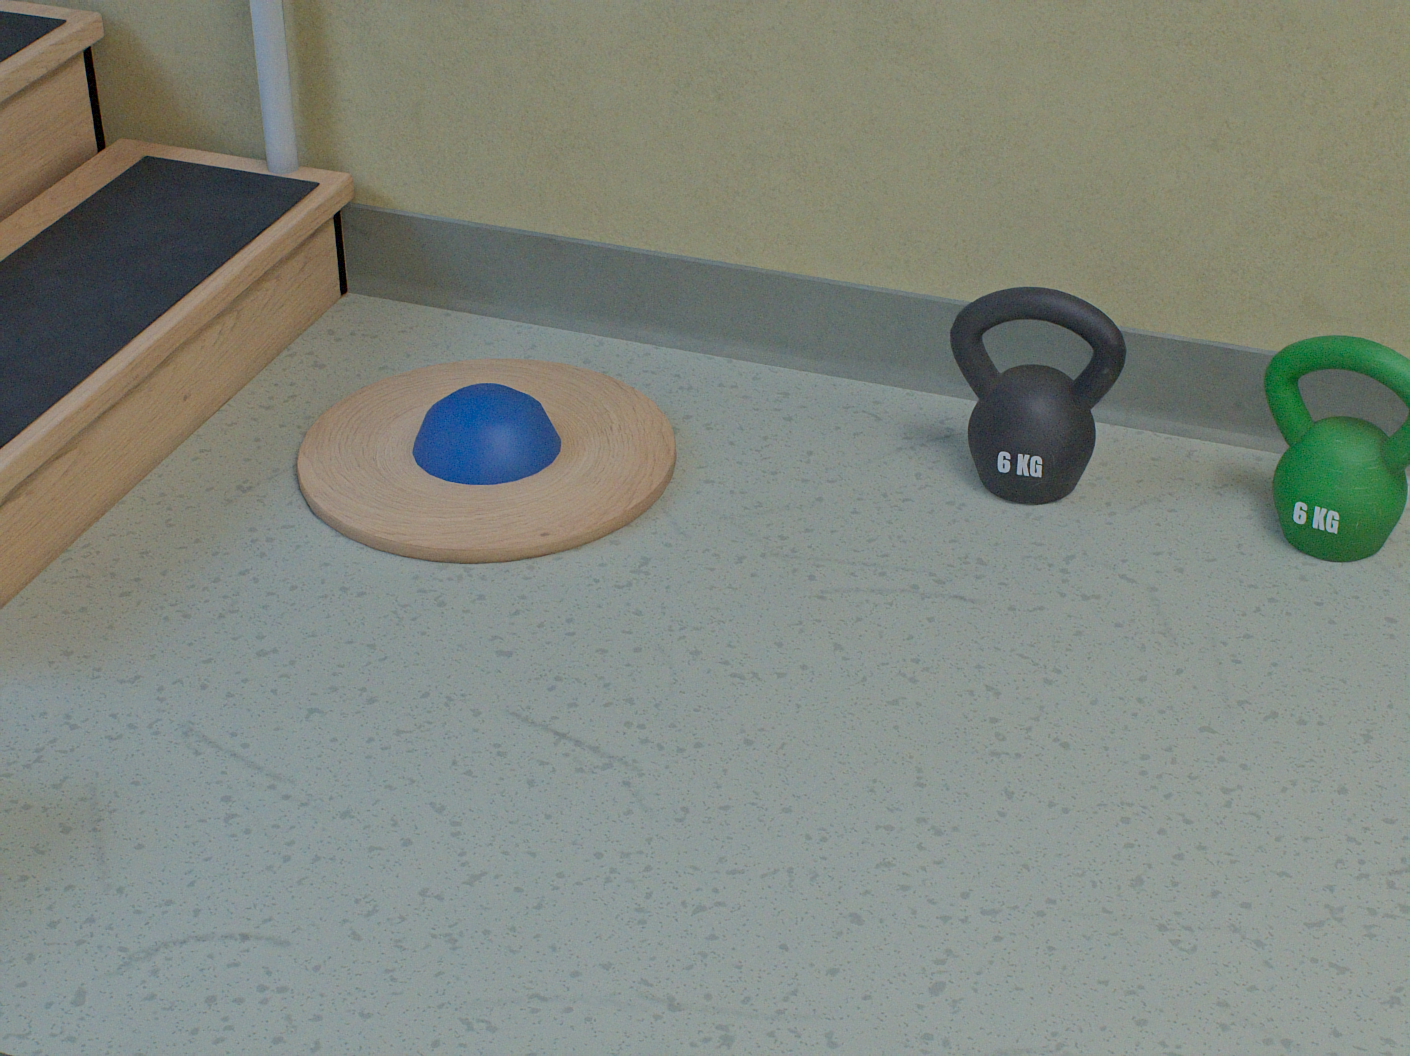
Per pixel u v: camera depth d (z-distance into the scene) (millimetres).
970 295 2610
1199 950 1921
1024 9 2431
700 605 2326
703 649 2266
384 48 2714
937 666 2241
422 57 2703
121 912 1968
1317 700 2192
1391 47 2321
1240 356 2530
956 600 2329
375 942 1937
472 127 2725
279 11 2695
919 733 2157
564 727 2169
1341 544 2355
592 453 2525
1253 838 2034
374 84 2742
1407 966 1903
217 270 2585
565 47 2634
